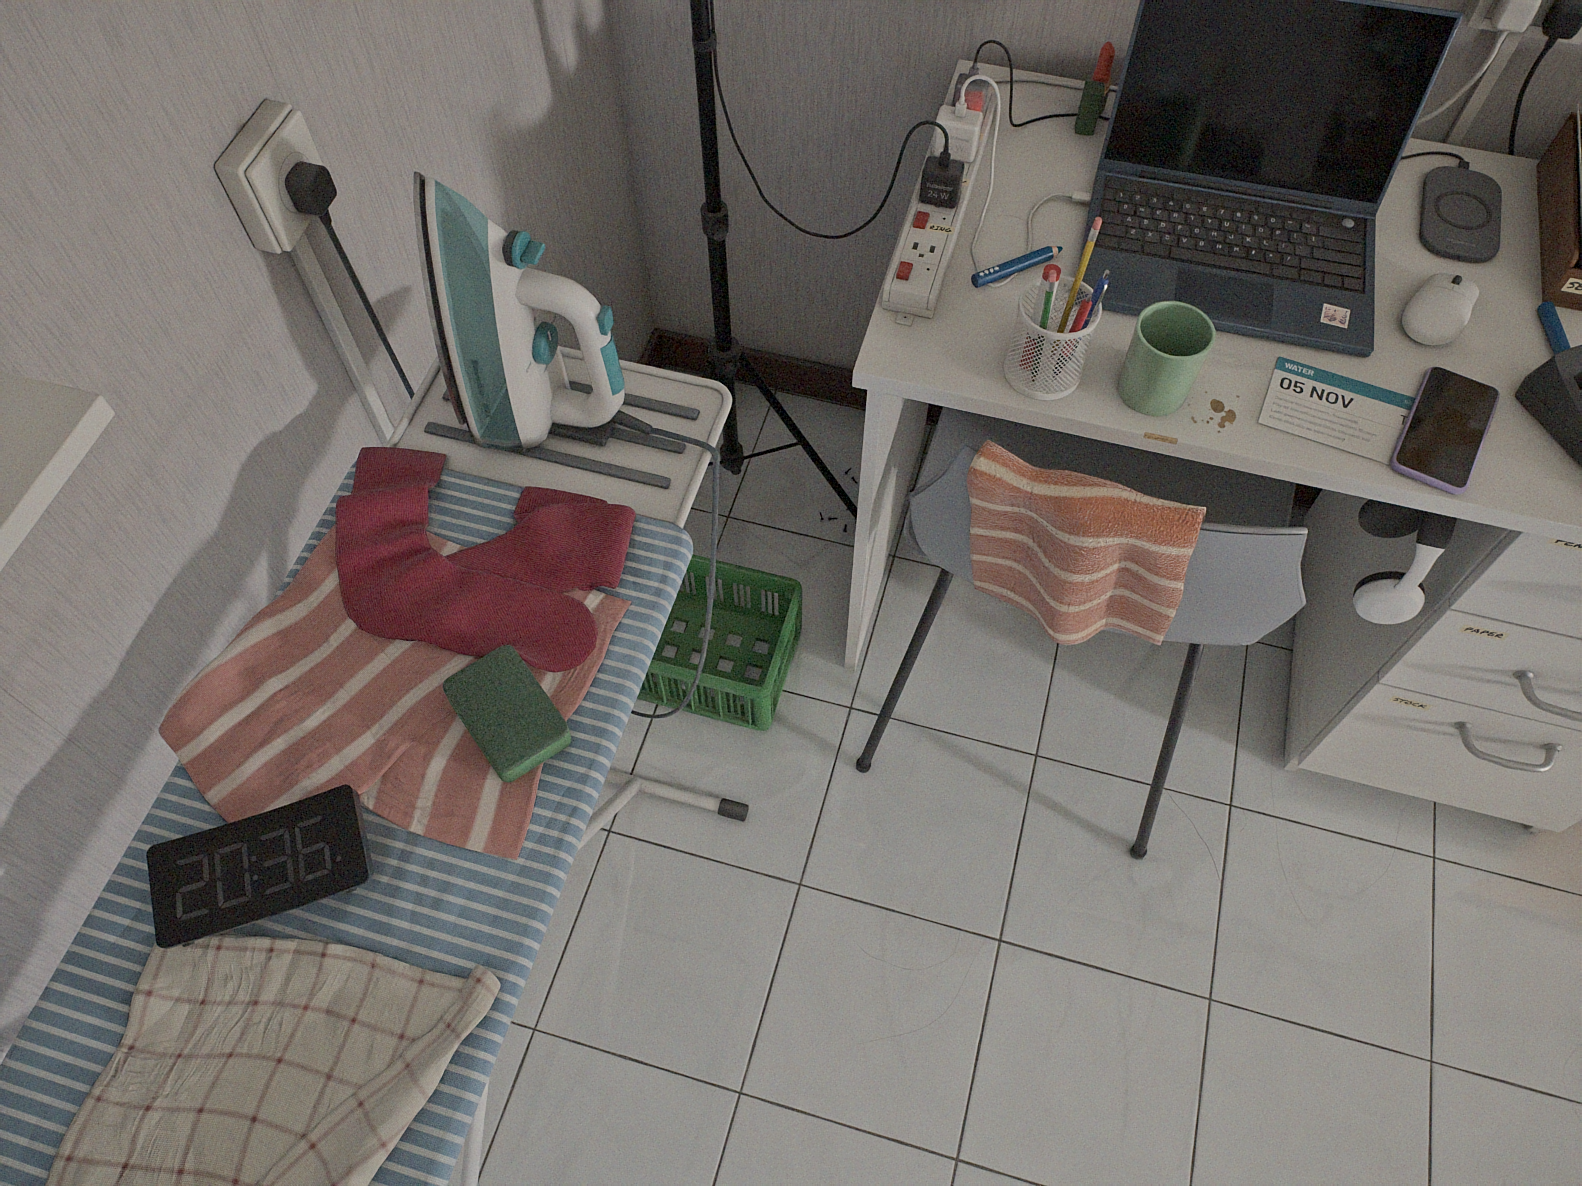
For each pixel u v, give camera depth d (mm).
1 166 770
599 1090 1602
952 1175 1548
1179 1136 1570
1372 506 1431
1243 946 1696
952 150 1360
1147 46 1290
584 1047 1630
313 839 885
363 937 883
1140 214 1353
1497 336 1279
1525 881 1742
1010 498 1132
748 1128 1577
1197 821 1790
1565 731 1497
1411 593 1351
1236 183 1364
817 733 1865
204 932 857
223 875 875
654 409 1152
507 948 879
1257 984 1669
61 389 703
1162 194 1369
